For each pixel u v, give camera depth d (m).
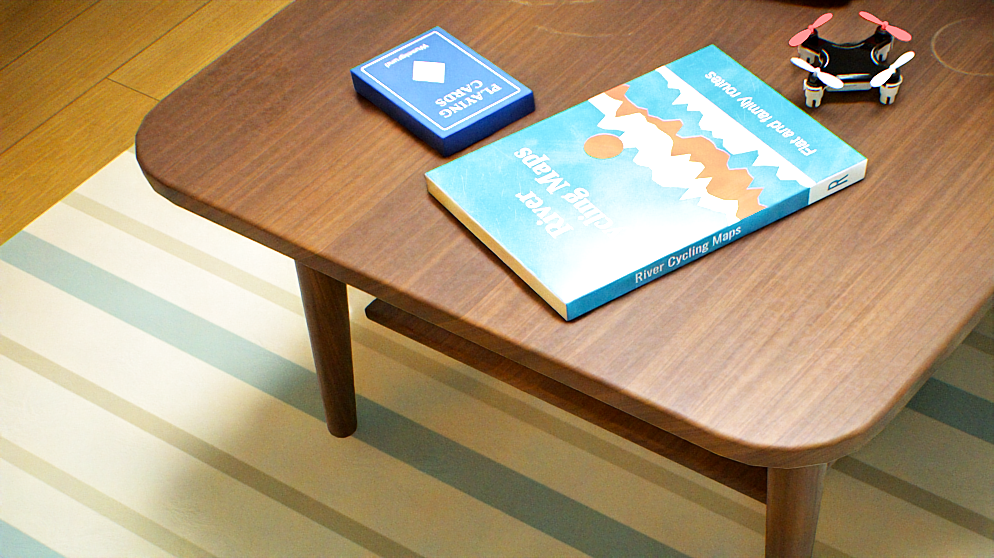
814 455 0.832
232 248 1.486
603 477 1.306
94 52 1.670
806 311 0.875
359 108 0.996
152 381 1.401
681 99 0.953
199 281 1.465
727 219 0.895
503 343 0.887
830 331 0.866
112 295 1.463
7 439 1.377
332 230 0.938
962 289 0.875
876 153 0.939
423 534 1.287
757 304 0.881
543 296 0.891
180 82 1.632
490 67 0.981
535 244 0.895
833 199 0.921
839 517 1.266
